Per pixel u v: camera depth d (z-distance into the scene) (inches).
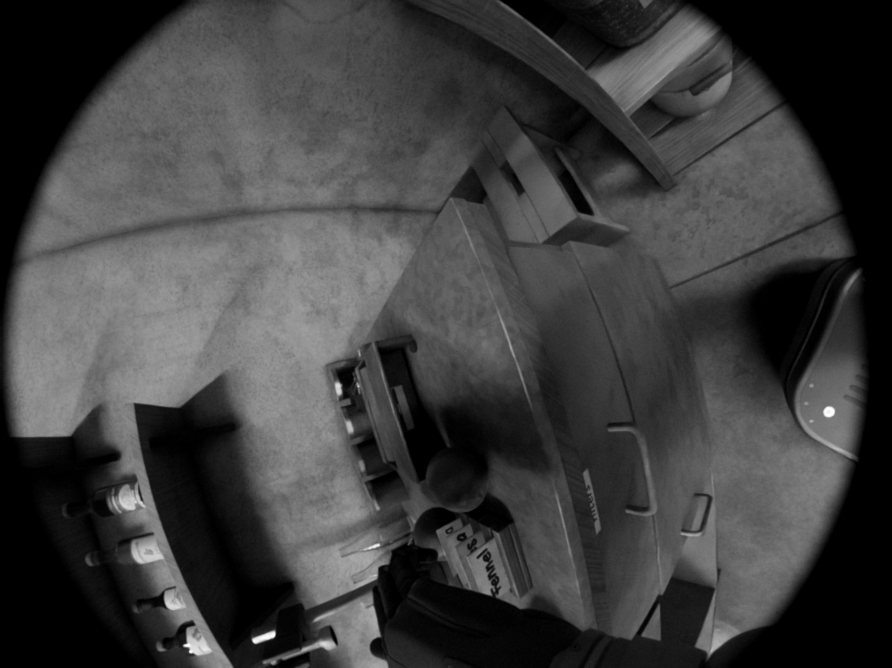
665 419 12.95
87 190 11.41
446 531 9.89
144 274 18.80
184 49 7.76
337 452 24.54
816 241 9.83
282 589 17.35
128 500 10.82
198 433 16.42
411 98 19.40
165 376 18.39
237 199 23.25
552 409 6.95
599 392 9.78
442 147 26.94
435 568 16.47
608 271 13.60
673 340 17.63
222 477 18.85
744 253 16.12
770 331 15.32
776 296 14.26
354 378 17.86
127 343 16.92
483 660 2.82
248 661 10.82
